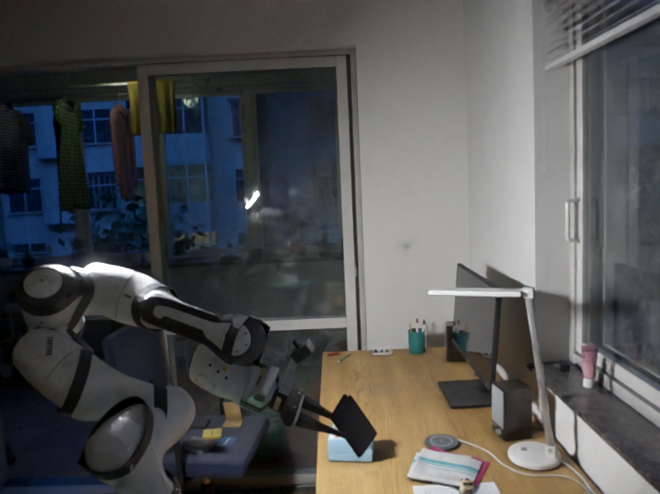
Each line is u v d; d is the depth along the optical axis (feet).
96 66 8.418
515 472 4.711
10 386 14.510
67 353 3.337
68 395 3.192
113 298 3.659
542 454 4.854
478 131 7.718
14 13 8.123
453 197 8.462
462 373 7.199
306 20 8.171
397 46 8.221
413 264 8.566
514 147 6.238
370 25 8.186
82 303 3.595
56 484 9.459
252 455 7.203
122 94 14.141
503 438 5.270
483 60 7.298
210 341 3.458
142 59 8.395
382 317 8.649
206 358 3.697
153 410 3.257
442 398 6.406
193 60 8.403
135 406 3.254
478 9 7.406
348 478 4.749
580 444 4.805
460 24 8.194
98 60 8.379
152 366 7.845
